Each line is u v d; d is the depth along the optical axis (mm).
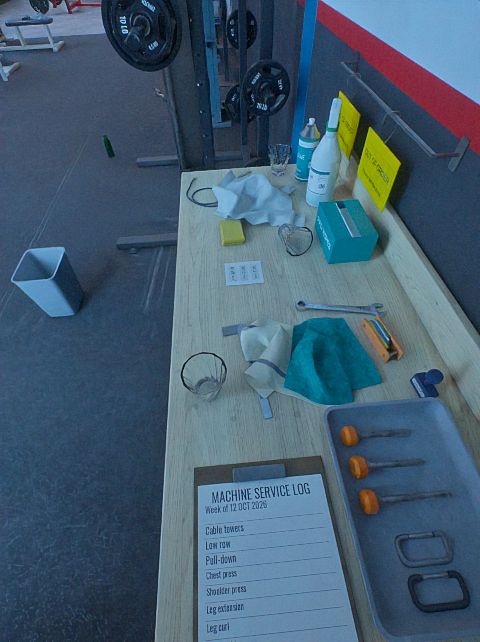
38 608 1112
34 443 1467
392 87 806
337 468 516
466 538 474
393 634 399
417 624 415
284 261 870
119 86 4613
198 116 1742
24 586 1150
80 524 1263
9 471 1396
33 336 1851
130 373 1677
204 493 522
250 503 511
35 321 1921
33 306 1997
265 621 425
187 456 563
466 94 574
